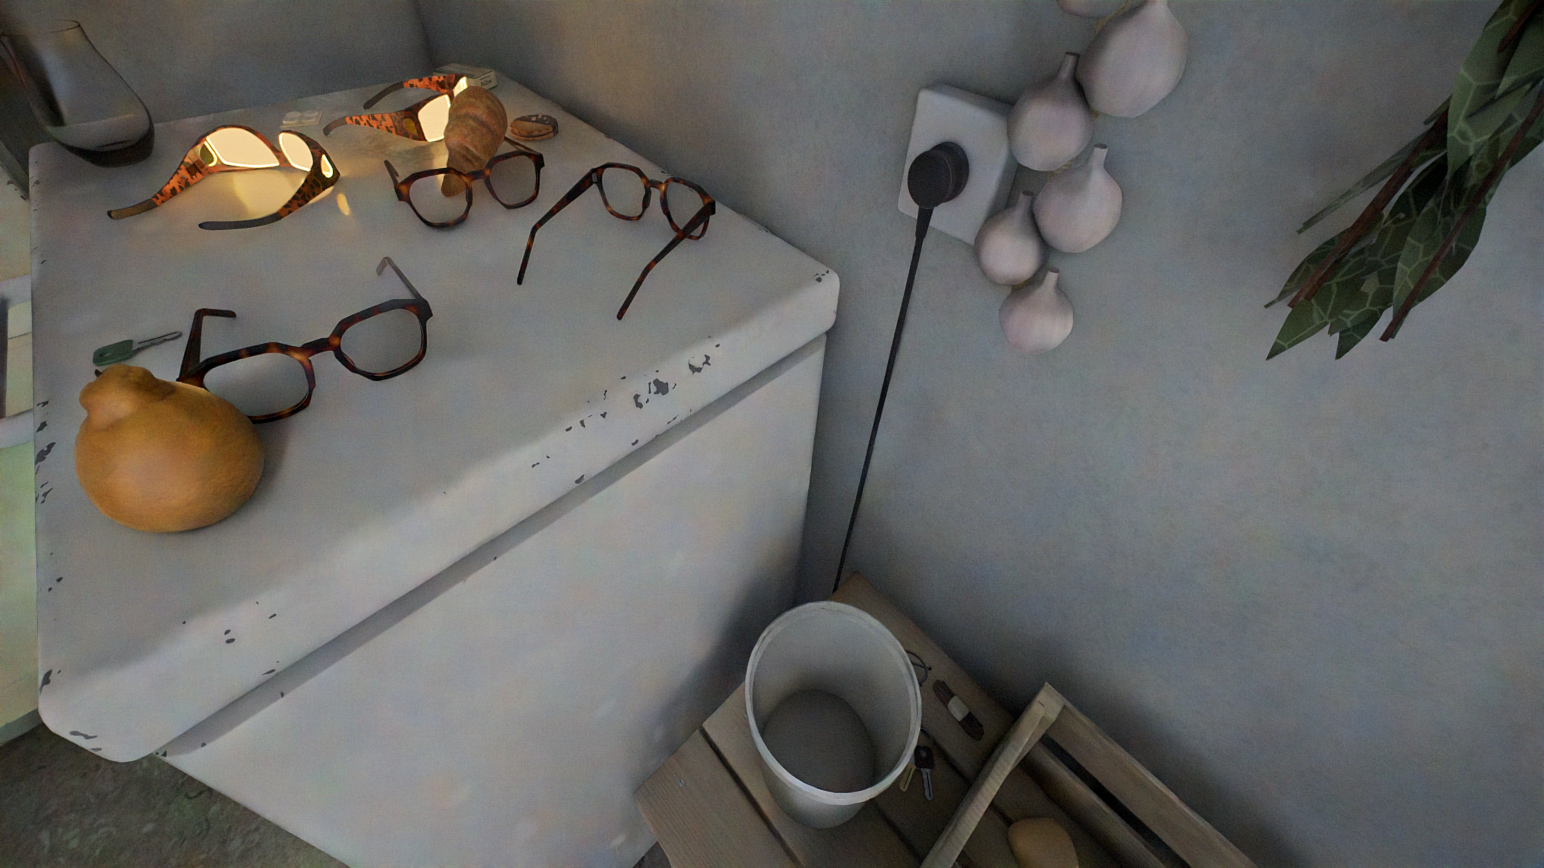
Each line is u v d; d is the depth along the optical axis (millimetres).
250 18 1059
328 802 383
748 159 640
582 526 433
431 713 413
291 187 593
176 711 283
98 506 274
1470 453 308
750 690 539
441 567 358
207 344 417
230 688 297
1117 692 559
